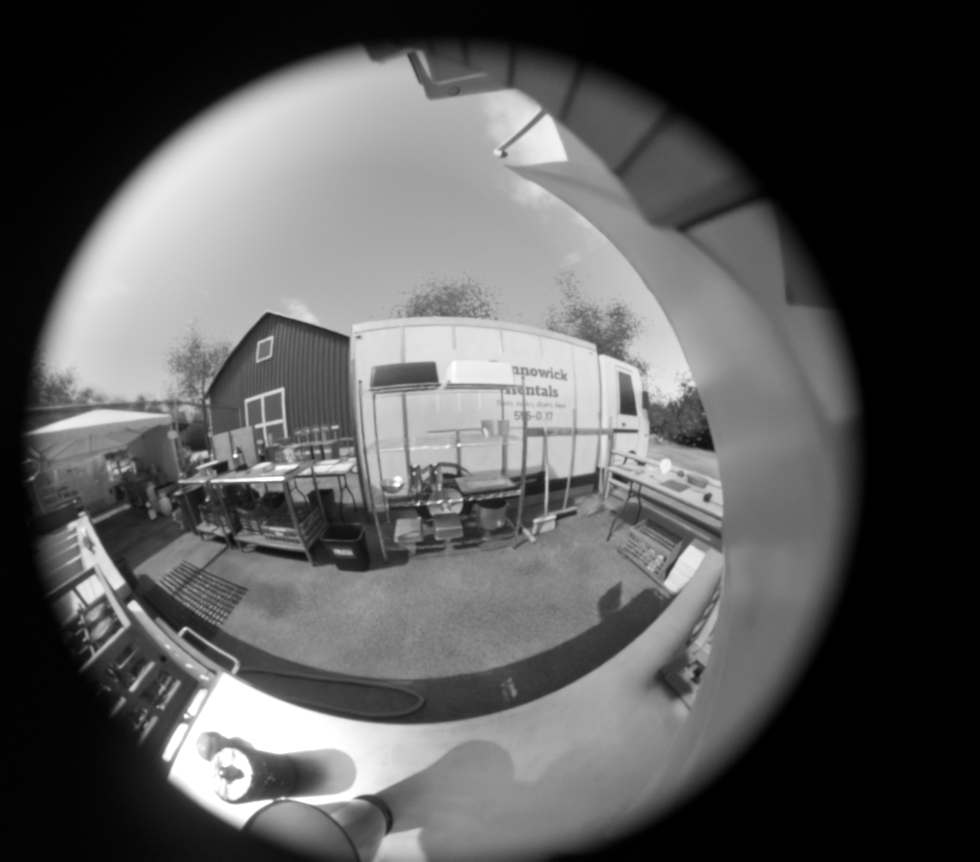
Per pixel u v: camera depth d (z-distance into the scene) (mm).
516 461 2353
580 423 2361
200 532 1168
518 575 1369
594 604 874
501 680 551
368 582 1344
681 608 126
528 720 85
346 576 1377
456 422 2157
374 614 1034
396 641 836
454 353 1984
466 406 2131
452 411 2126
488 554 1687
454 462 2261
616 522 1746
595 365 2198
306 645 653
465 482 1755
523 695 436
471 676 601
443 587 1323
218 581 792
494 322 1938
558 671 513
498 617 999
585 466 2528
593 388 2273
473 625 960
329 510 2244
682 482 847
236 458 1355
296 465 1470
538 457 2381
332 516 2288
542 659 619
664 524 1357
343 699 393
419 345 1928
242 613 654
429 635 896
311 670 500
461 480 1893
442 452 2220
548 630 807
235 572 999
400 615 1049
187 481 981
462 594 1245
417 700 461
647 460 1561
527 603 1071
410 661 702
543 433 1874
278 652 521
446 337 1938
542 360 2101
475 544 1860
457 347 1979
